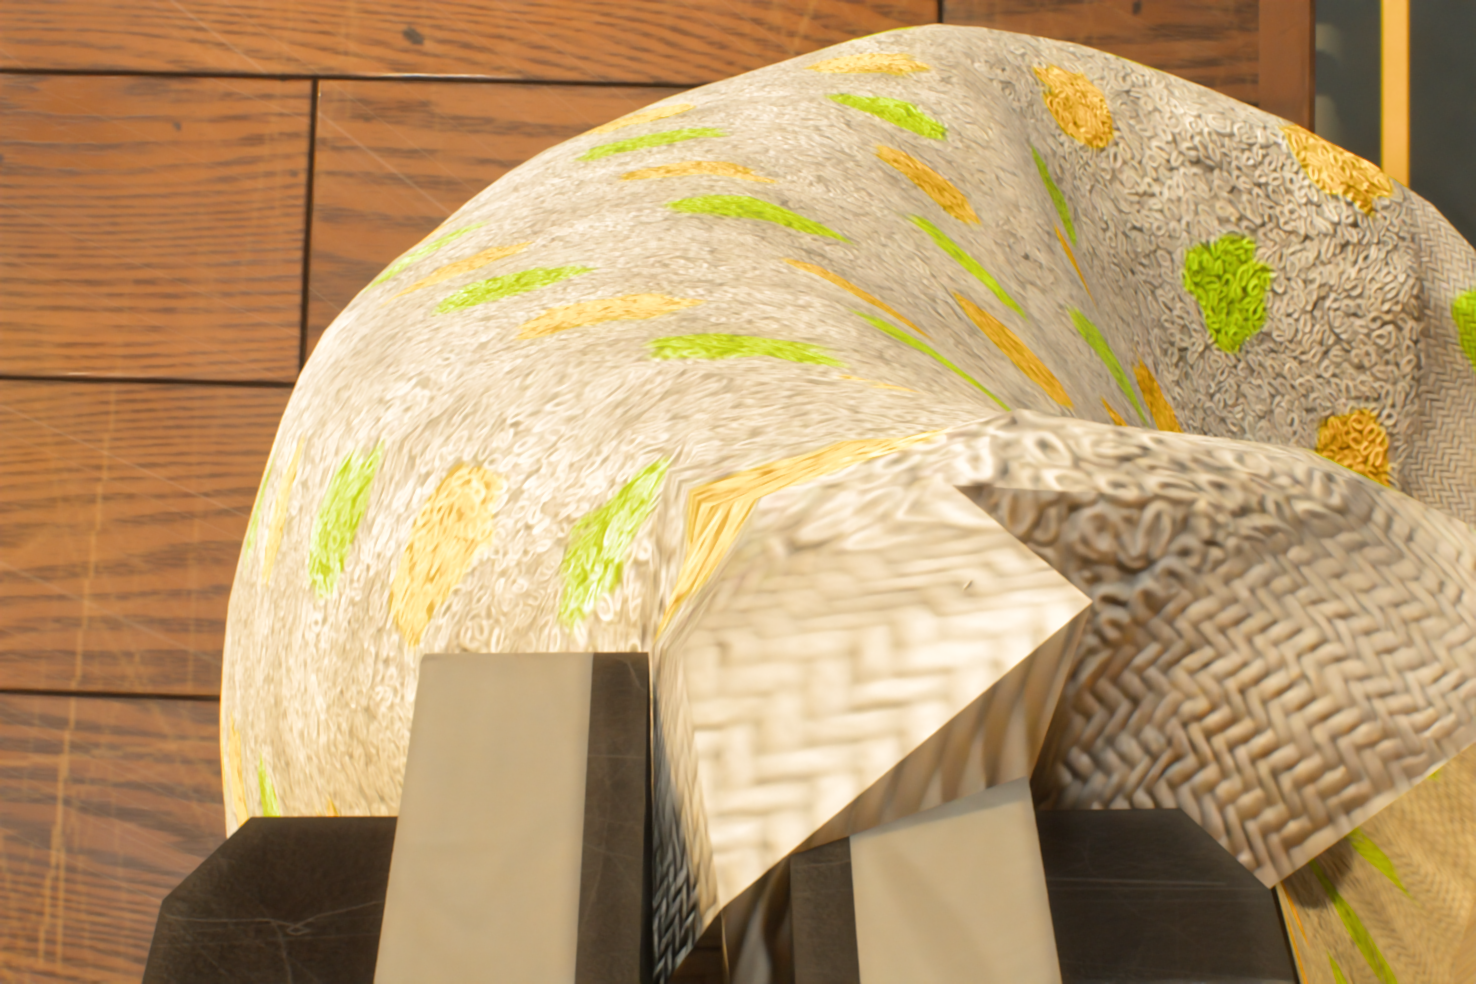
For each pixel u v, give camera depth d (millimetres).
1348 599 117
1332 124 384
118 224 934
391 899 101
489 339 199
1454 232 376
